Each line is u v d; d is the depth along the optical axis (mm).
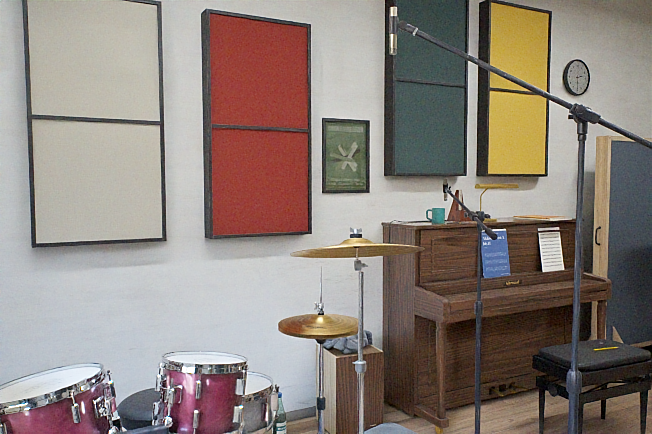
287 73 3201
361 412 1710
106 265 2883
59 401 1455
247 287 3253
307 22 3345
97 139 2747
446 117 3761
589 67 4541
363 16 3524
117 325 2924
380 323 3708
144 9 2820
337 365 3124
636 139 1451
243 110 3089
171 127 3001
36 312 2744
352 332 2262
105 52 2744
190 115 3046
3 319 2680
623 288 4348
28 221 2707
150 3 2823
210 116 2996
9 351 2699
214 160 3031
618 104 4736
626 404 3690
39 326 2753
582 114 1467
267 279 3310
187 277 3084
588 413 3543
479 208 4066
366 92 3564
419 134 3664
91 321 2864
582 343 3337
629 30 4750
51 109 2648
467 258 3538
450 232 3461
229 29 3028
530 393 3879
